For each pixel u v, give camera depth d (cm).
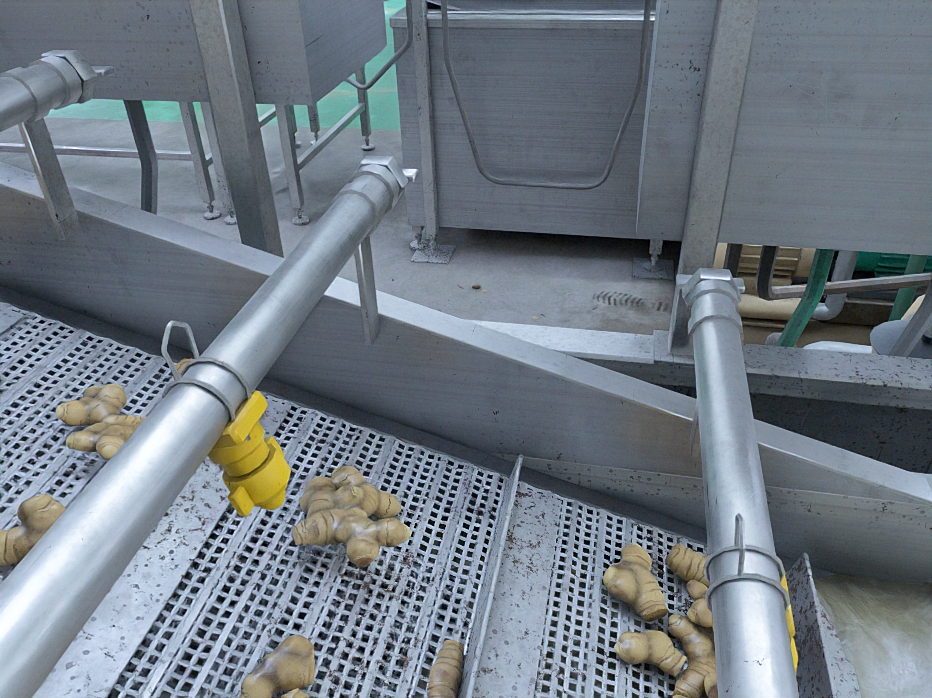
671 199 72.4
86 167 371.6
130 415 59.5
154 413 34.4
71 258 67.3
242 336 39.4
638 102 237.8
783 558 68.5
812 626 58.8
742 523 34.4
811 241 71.8
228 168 70.4
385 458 65.8
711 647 56.6
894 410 80.3
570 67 236.2
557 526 64.1
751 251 225.1
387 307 64.3
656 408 62.9
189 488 57.7
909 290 209.4
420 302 251.6
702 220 69.7
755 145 68.0
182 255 64.5
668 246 279.6
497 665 52.6
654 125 68.9
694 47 64.6
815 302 82.6
